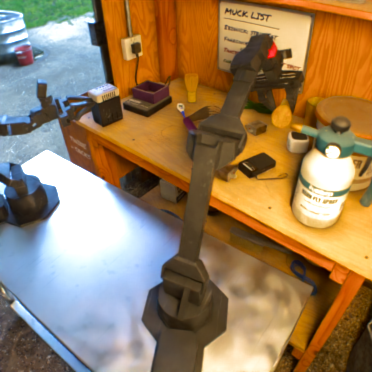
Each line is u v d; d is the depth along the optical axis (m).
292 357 1.345
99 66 4.070
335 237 0.748
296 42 1.036
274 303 0.791
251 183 0.903
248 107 1.224
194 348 0.658
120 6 1.125
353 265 0.687
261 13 1.059
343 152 0.642
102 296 0.815
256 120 1.110
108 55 1.687
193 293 0.677
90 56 4.411
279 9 1.011
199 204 0.629
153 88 1.276
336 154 0.635
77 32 5.513
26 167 1.245
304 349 1.045
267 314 0.769
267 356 0.691
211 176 0.608
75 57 4.415
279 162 0.974
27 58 4.227
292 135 1.005
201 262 0.677
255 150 1.024
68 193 1.121
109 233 0.978
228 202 0.863
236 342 0.718
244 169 0.921
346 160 0.666
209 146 0.599
